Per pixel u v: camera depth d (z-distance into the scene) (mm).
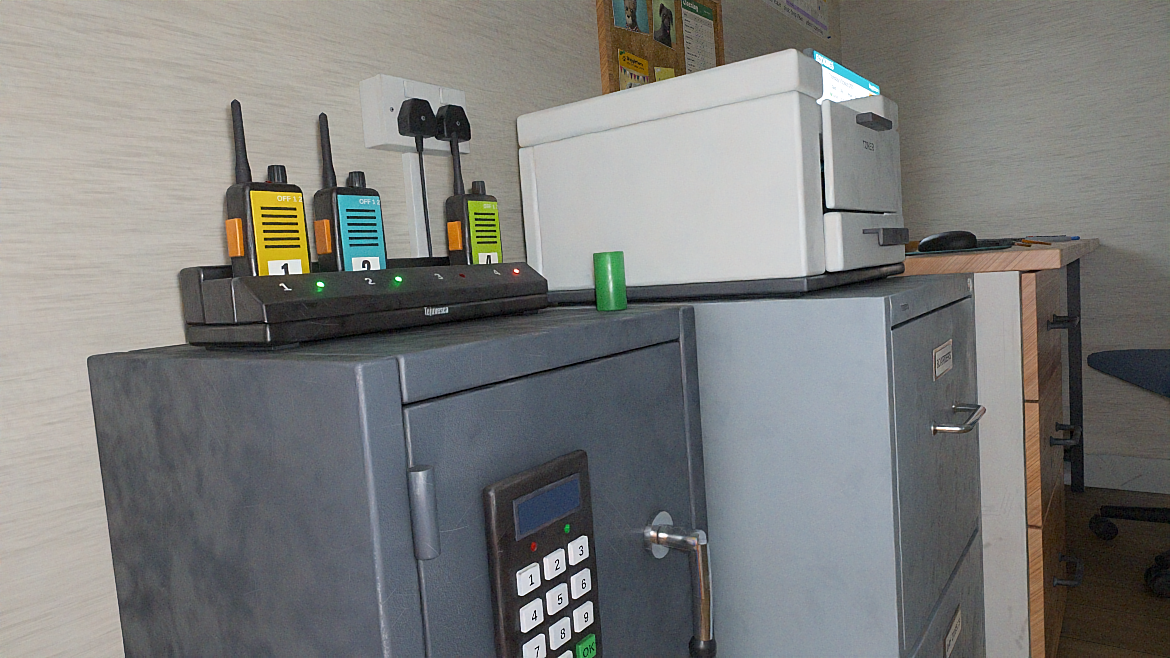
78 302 686
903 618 708
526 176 941
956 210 2347
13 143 648
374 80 918
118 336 713
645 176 837
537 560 543
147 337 734
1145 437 2121
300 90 872
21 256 651
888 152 955
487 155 1123
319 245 660
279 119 850
